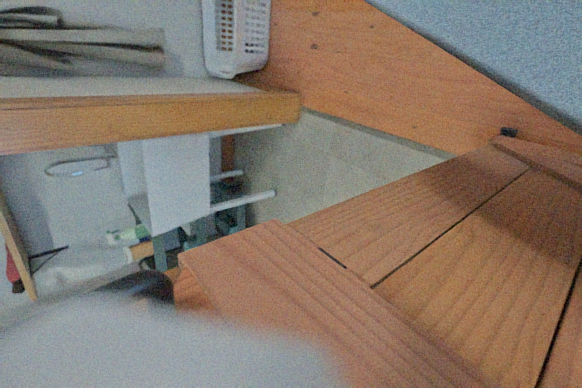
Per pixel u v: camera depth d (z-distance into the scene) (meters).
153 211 1.450
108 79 1.528
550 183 0.628
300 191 1.843
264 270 0.281
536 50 0.238
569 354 0.250
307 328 0.228
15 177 1.530
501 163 0.721
